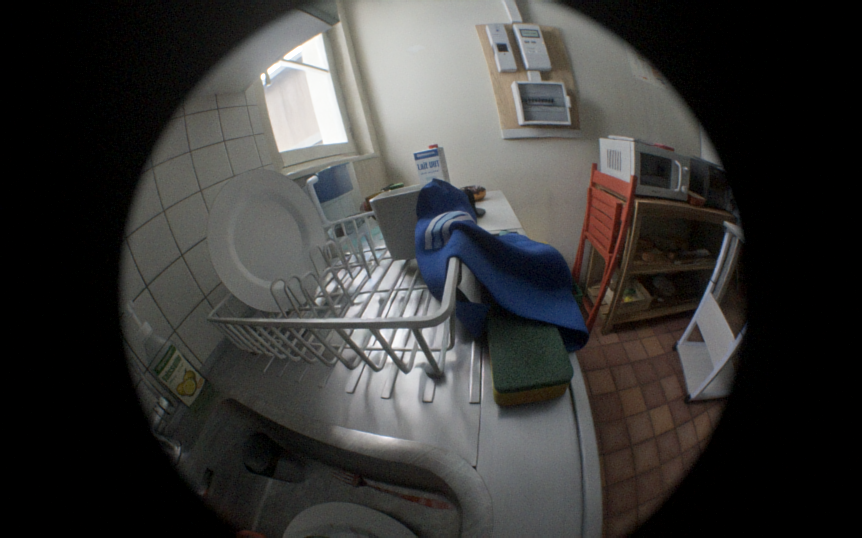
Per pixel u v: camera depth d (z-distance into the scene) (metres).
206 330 0.278
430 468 0.133
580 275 1.390
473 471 0.124
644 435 0.559
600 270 1.330
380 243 0.519
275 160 0.452
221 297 0.322
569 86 0.687
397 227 0.341
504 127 0.933
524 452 0.128
